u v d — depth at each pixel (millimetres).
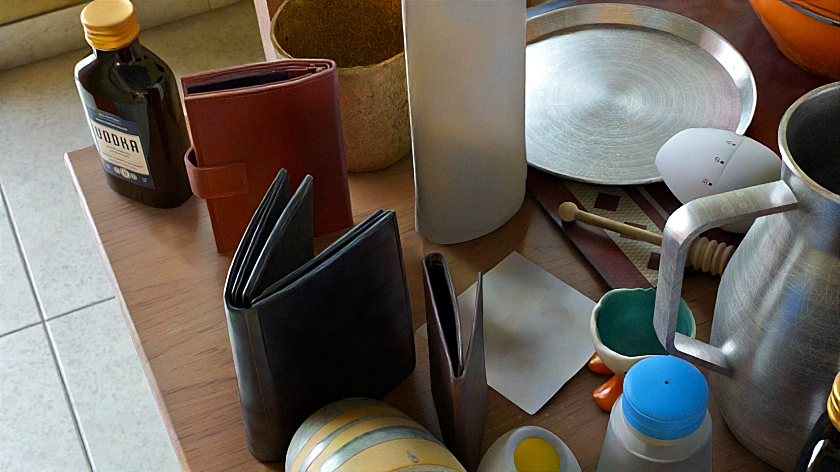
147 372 755
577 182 834
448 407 645
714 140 776
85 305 1826
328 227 820
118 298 798
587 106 886
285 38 842
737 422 671
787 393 628
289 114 746
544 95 896
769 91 892
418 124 746
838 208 562
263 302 618
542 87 902
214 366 754
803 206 580
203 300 790
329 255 641
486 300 778
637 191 830
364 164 854
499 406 723
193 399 738
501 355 747
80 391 1718
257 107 737
